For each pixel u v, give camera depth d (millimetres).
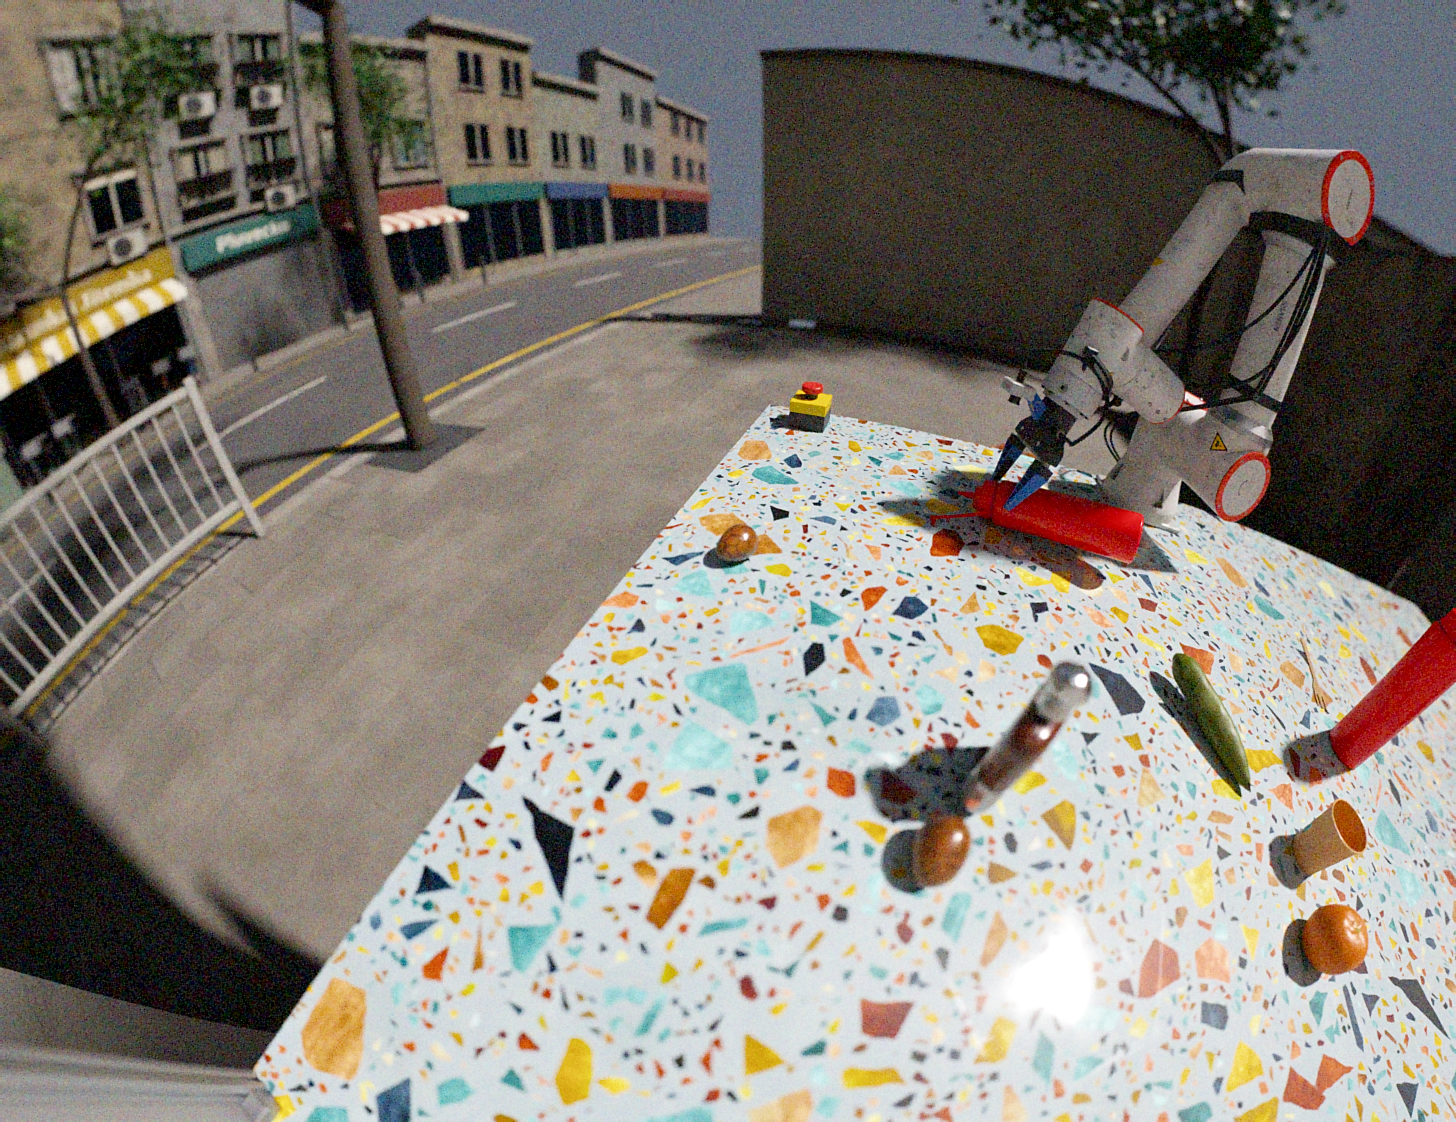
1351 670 307
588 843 317
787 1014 221
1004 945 232
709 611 504
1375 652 310
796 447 800
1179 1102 94
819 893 283
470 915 269
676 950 257
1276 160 186
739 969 246
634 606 513
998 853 286
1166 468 553
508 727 396
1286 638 385
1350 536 1255
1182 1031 133
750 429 862
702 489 697
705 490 695
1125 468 625
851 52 2893
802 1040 206
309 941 690
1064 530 515
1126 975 185
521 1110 166
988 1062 171
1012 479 715
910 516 631
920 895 273
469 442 2668
